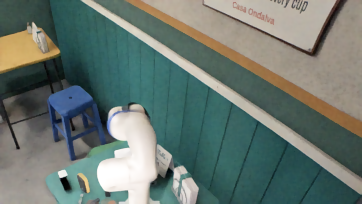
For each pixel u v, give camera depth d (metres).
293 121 1.064
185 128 1.675
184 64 1.443
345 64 0.838
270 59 1.041
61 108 2.291
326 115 0.943
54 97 2.392
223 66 1.252
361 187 0.918
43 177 2.486
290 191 1.197
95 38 2.246
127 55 1.921
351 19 0.796
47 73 2.894
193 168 1.773
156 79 1.734
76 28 2.498
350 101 0.864
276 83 1.060
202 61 1.352
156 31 1.560
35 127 2.913
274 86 1.073
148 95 1.892
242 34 1.099
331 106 0.917
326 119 0.949
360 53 0.803
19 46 2.403
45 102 3.167
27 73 3.194
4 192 2.412
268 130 1.169
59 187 1.423
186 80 1.494
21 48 2.377
